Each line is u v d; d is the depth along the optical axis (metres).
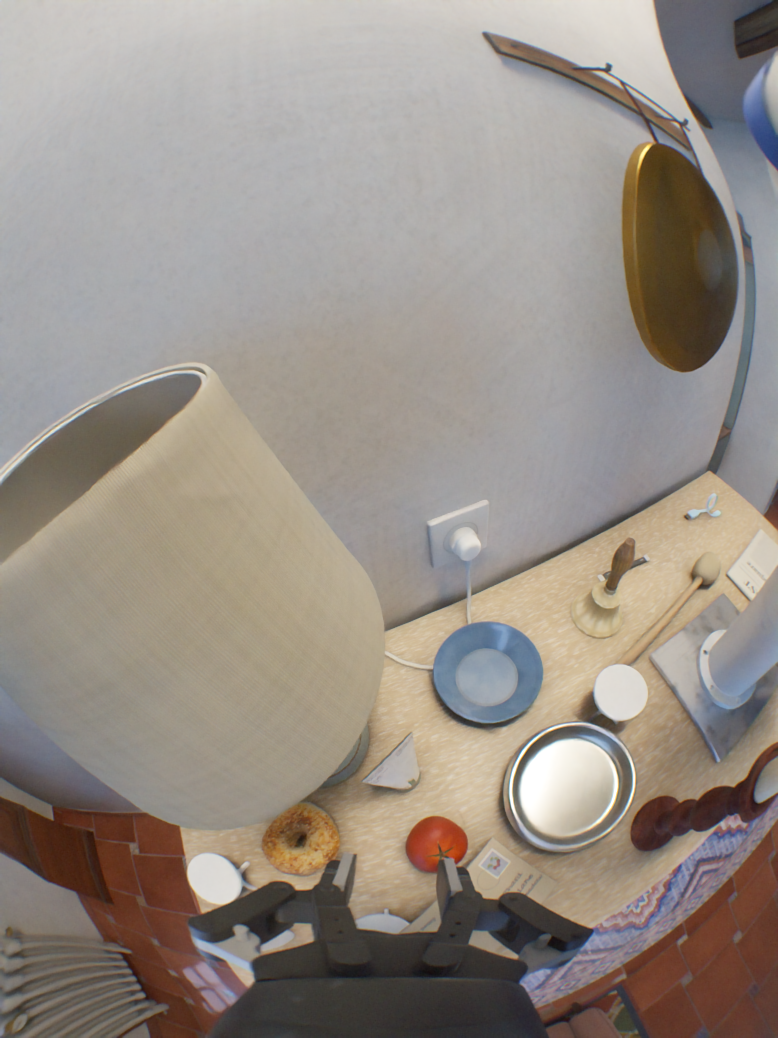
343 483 0.354
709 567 0.412
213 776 0.118
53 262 0.147
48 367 0.193
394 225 0.221
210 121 0.126
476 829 0.296
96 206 0.137
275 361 0.262
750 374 1.235
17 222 0.098
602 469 0.483
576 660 0.418
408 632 0.506
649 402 0.430
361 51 0.099
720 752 0.244
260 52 0.076
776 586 0.216
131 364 0.222
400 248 0.234
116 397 0.187
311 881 0.270
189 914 0.662
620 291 0.305
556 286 0.286
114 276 0.178
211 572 0.110
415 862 0.251
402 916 0.226
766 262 0.653
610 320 0.326
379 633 0.212
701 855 0.433
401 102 0.150
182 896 0.737
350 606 0.185
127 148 0.113
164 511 0.096
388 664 0.474
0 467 0.213
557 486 0.469
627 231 0.200
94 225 0.146
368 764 0.376
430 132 0.174
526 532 0.509
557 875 0.226
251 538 0.126
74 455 0.191
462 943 0.053
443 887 0.106
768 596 0.229
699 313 0.256
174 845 0.935
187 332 0.225
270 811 0.142
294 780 0.144
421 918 0.191
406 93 0.144
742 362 1.246
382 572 0.456
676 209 0.172
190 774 0.112
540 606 0.492
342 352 0.275
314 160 0.174
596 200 0.230
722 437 1.504
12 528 0.154
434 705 0.419
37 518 0.177
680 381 0.426
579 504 0.515
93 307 0.185
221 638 0.112
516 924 0.073
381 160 0.185
